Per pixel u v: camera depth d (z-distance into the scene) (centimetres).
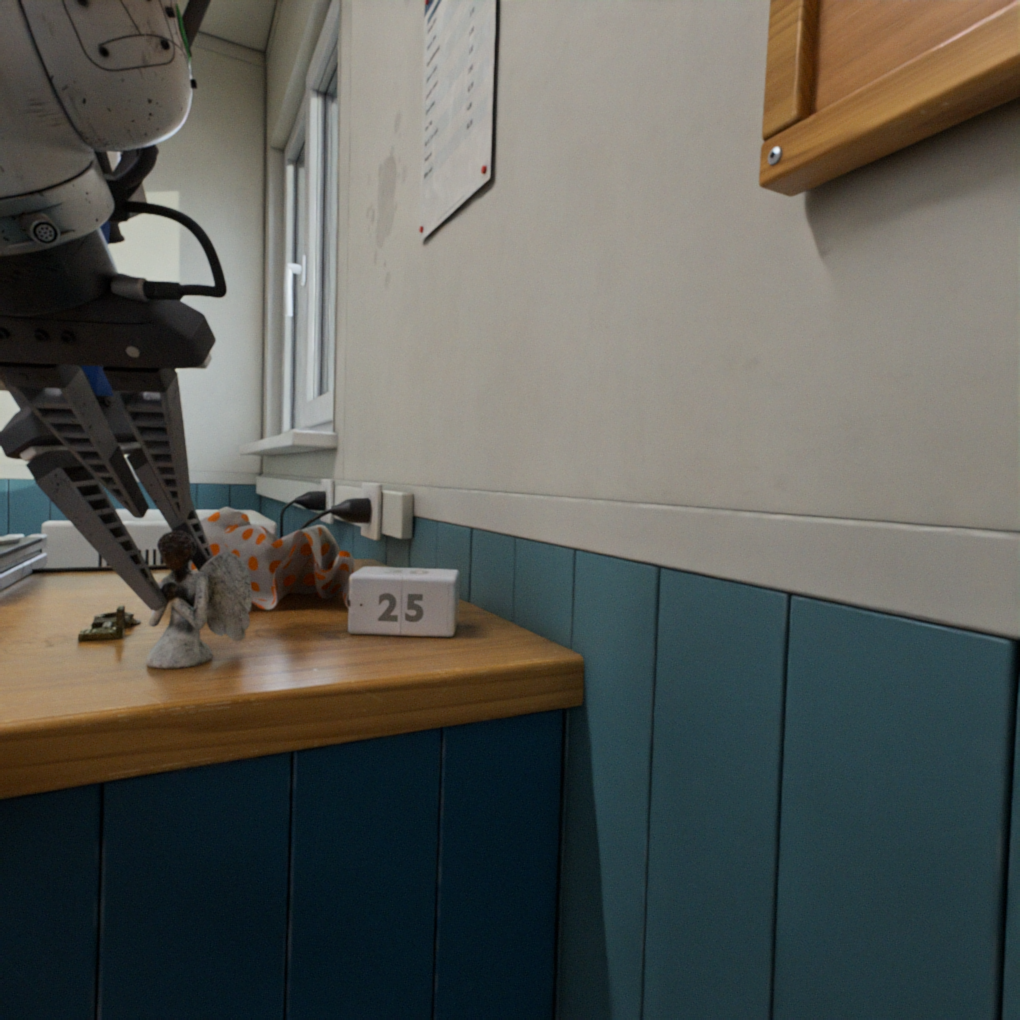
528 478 58.8
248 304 224.3
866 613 29.8
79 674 41.9
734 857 36.6
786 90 30.8
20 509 198.5
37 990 36.3
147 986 38.8
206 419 220.3
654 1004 42.5
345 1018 44.4
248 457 226.9
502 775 48.9
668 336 42.4
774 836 34.3
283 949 42.2
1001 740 25.1
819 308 32.6
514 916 50.0
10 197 24.7
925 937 27.6
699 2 40.4
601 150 49.3
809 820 32.4
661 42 43.4
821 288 32.5
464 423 71.8
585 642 49.8
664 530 41.8
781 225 34.7
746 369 36.6
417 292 86.0
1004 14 23.0
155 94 24.3
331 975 43.7
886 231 29.6
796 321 33.8
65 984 36.9
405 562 88.2
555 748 50.9
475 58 68.6
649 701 43.1
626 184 46.5
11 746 33.9
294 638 52.3
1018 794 24.6
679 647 40.6
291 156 209.2
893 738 28.7
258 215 224.3
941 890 27.0
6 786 33.9
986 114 26.2
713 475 38.7
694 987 39.3
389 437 96.5
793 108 30.5
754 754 35.4
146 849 38.3
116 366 31.8
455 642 52.7
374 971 45.1
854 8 28.8
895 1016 28.7
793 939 33.2
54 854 36.3
